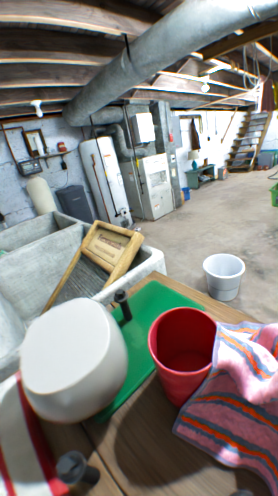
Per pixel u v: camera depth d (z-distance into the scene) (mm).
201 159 4892
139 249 593
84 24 807
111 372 176
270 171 4885
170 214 3261
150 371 245
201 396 171
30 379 165
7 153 2117
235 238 2118
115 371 180
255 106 6052
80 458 133
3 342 452
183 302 347
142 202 3095
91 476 138
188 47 843
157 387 227
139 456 165
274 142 6159
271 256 1694
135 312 348
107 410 209
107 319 224
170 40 834
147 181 2789
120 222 2837
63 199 2396
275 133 6015
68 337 206
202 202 3525
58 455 171
